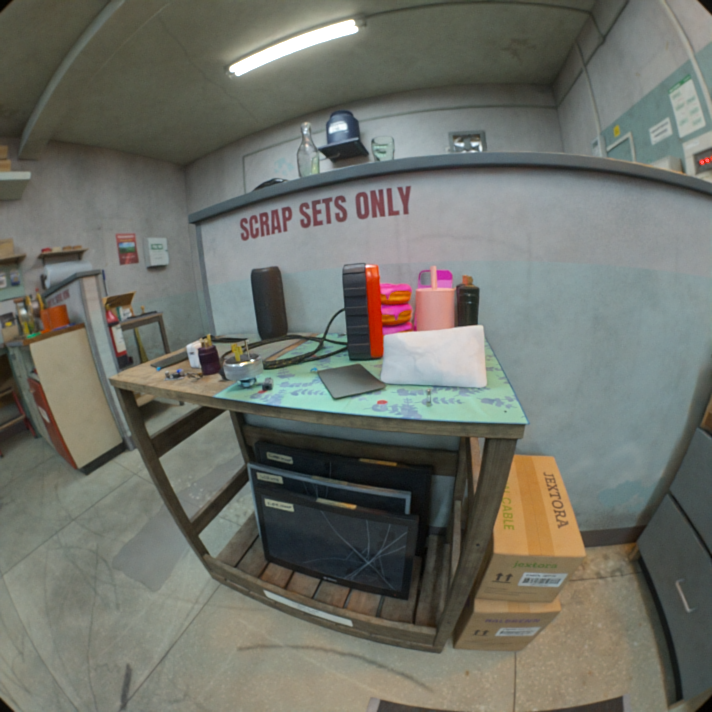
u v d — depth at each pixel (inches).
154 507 39.08
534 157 16.34
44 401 37.01
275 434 32.93
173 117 78.07
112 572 24.97
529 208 18.45
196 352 18.85
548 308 20.39
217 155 117.61
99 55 27.95
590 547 25.27
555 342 20.97
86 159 72.47
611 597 17.72
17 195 47.71
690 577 9.98
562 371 21.43
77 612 17.05
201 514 26.99
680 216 13.21
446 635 16.44
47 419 40.39
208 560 25.40
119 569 25.80
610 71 32.37
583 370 20.70
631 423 20.08
